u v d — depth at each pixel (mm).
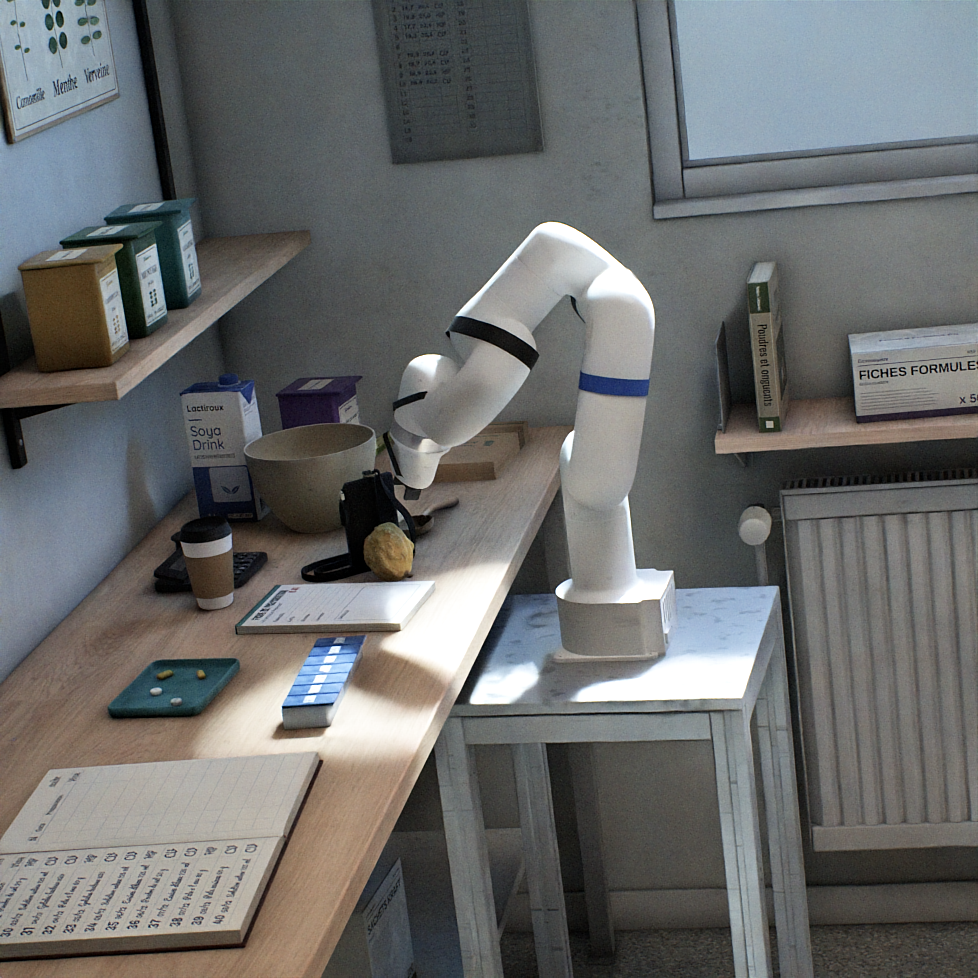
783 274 3551
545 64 3517
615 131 3530
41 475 2972
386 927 3247
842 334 3564
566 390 3661
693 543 3701
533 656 2967
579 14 3487
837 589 3589
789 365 3591
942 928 3792
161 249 3075
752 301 3388
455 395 2798
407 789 2403
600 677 2870
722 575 3708
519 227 3597
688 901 3875
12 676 2814
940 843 3681
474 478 3395
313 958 2034
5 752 2578
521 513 3214
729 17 3509
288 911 2120
